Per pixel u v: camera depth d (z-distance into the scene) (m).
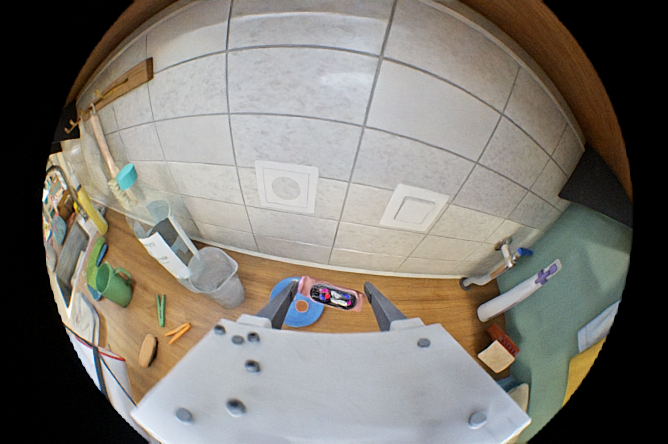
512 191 0.212
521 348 0.234
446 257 0.357
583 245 0.139
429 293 0.391
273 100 0.162
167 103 0.145
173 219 0.236
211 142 0.197
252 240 0.354
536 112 0.114
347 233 0.313
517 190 0.209
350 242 0.332
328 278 0.386
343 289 0.168
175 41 0.084
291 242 0.346
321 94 0.158
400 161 0.208
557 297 0.187
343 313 0.341
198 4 0.057
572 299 0.134
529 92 0.101
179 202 0.287
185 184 0.252
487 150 0.176
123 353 0.118
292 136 0.194
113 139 0.157
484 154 0.181
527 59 0.075
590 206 0.098
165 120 0.163
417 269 0.398
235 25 0.094
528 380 0.142
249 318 0.093
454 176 0.213
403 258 0.363
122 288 0.194
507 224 0.268
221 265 0.355
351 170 0.225
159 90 0.127
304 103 0.166
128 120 0.142
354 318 0.337
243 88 0.150
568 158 0.131
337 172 0.227
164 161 0.216
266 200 0.269
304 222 0.300
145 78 0.096
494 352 0.246
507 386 0.159
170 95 0.137
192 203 0.286
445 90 0.138
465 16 0.073
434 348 0.062
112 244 0.271
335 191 0.249
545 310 0.212
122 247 0.284
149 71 0.095
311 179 0.236
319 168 0.224
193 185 0.253
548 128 0.120
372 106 0.164
